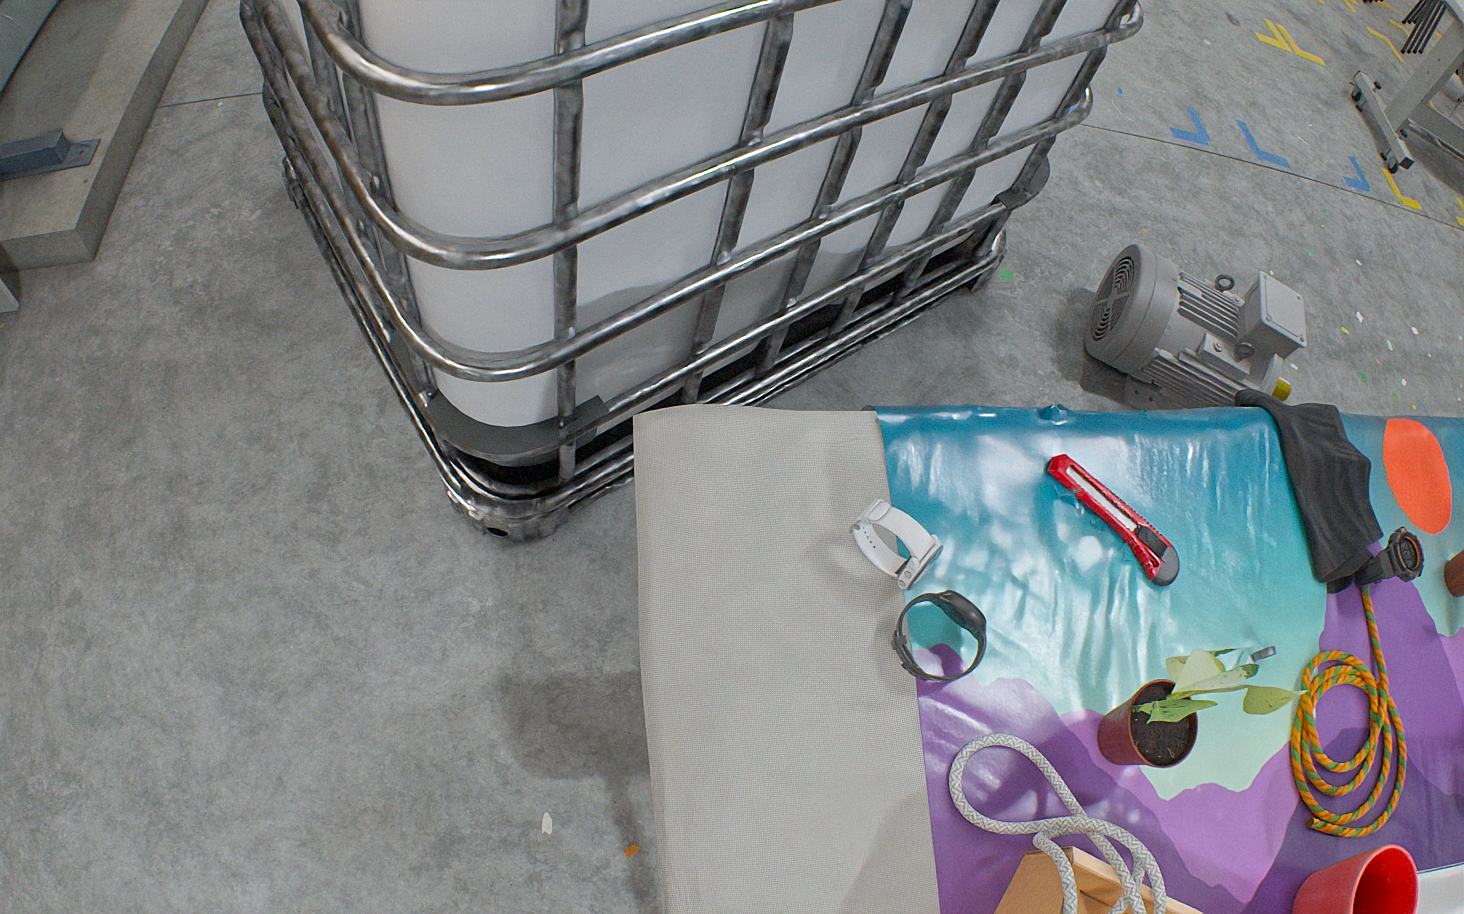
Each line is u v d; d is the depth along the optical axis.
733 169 0.870
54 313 1.474
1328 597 0.731
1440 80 2.127
